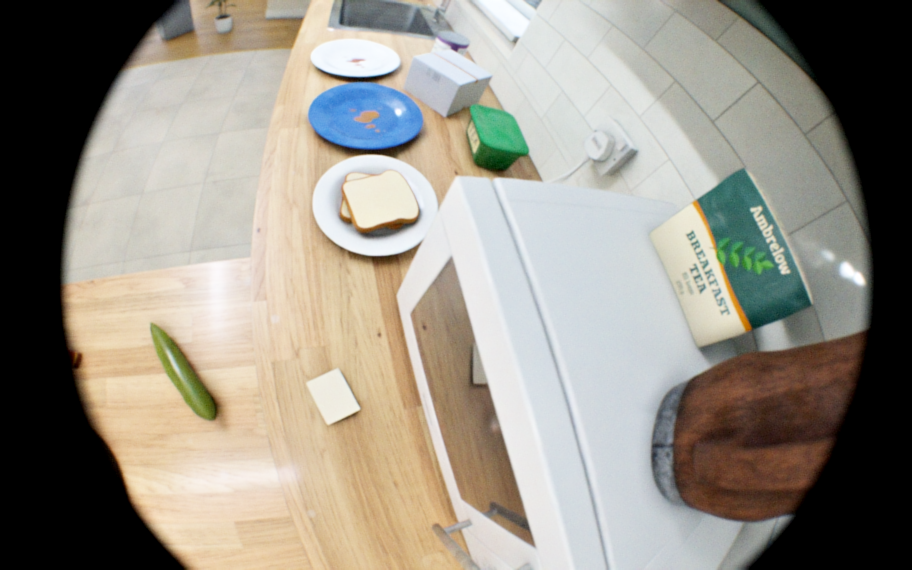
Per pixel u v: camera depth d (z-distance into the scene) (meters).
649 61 0.363
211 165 1.235
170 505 0.184
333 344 0.374
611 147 0.451
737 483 0.084
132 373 0.227
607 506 0.143
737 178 0.180
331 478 0.298
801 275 0.142
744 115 0.255
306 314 0.374
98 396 0.186
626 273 0.236
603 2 0.393
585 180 0.565
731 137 0.283
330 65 0.589
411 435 0.362
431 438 0.370
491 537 0.223
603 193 0.275
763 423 0.100
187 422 0.245
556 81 0.574
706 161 0.330
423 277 0.298
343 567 0.243
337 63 0.612
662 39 0.325
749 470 0.081
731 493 0.100
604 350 0.192
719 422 0.125
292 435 0.303
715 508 0.109
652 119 0.396
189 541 0.174
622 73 0.420
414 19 1.057
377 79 0.638
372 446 0.337
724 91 0.270
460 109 0.688
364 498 0.301
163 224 1.011
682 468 0.138
